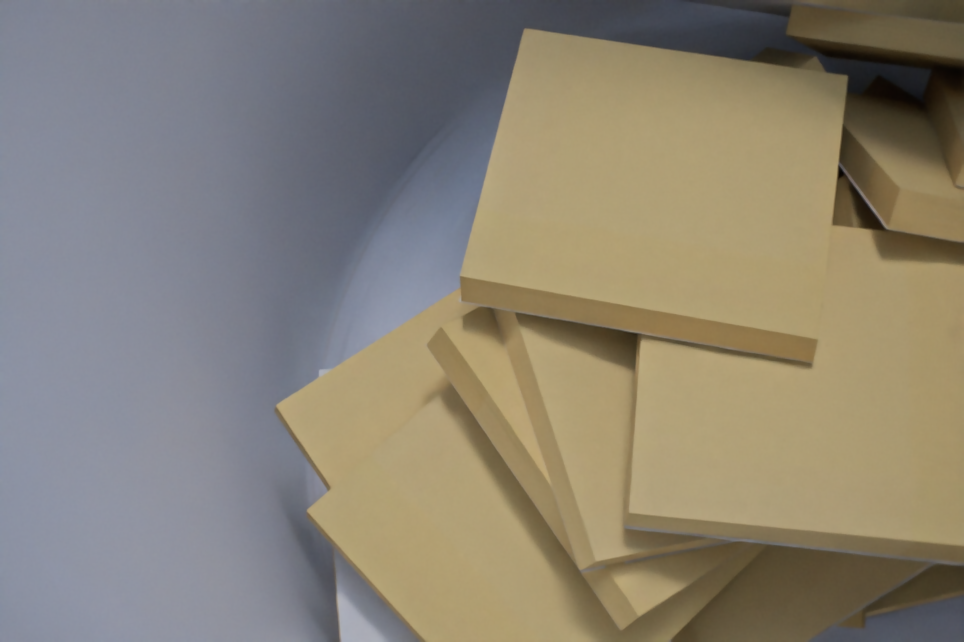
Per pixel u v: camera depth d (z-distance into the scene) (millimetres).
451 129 524
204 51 405
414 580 411
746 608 440
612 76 428
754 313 389
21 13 336
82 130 362
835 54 491
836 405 391
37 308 336
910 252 411
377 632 427
